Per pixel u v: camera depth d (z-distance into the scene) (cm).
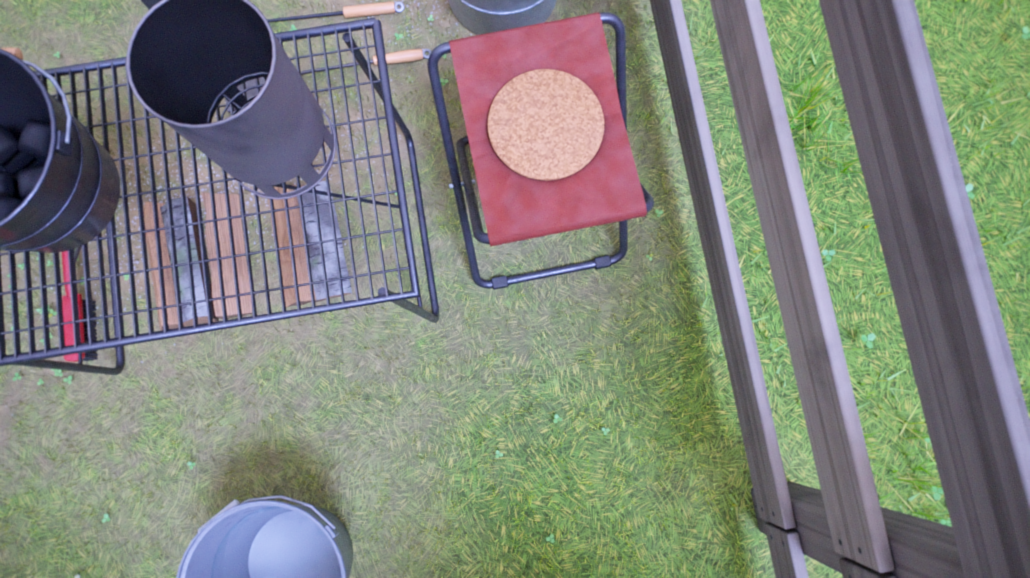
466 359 145.2
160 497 141.4
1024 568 62.3
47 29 157.3
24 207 81.7
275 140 85.7
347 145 152.5
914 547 84.2
